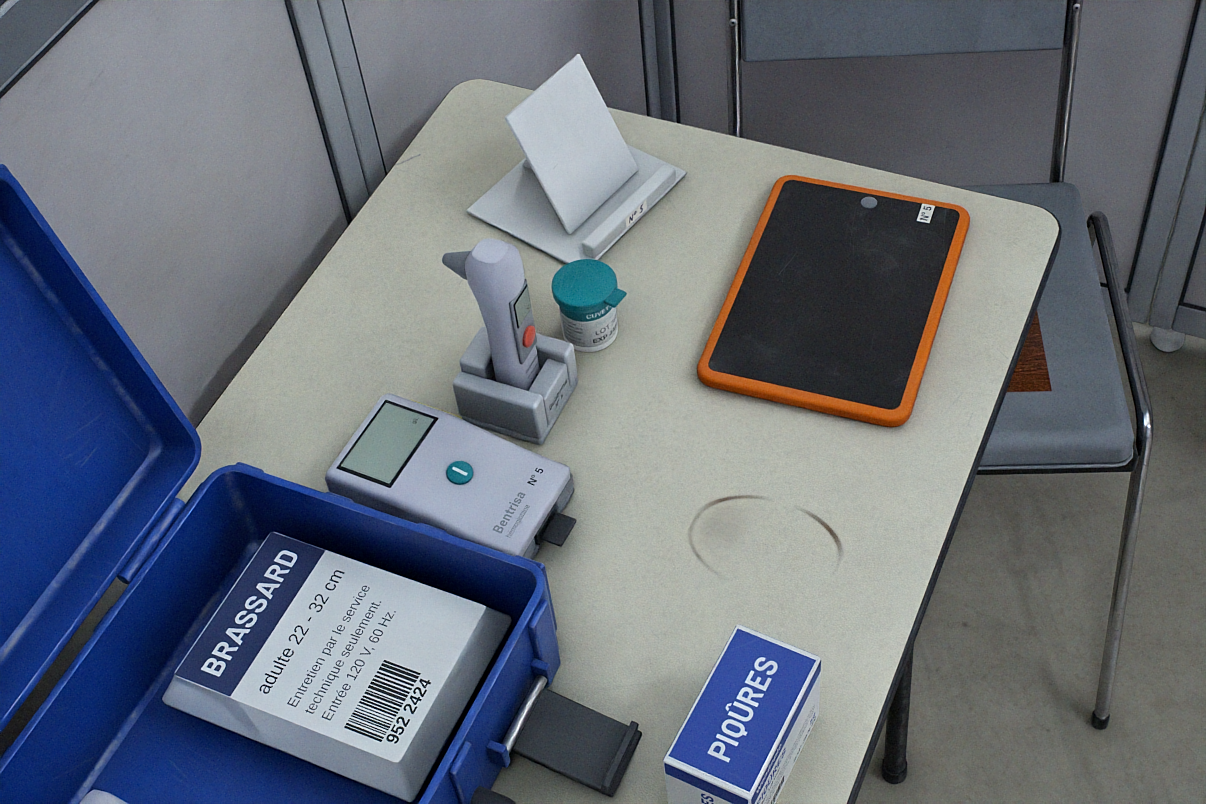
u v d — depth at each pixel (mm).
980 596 1992
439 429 1205
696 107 2268
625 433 1255
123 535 1101
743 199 1415
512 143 1489
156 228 1275
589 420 1266
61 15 1103
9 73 1071
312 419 1290
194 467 1135
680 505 1206
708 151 1460
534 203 1425
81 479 1095
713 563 1170
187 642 1155
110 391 1111
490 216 1419
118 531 1106
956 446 1221
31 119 1111
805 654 1029
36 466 1062
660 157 1460
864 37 1743
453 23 1645
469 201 1443
